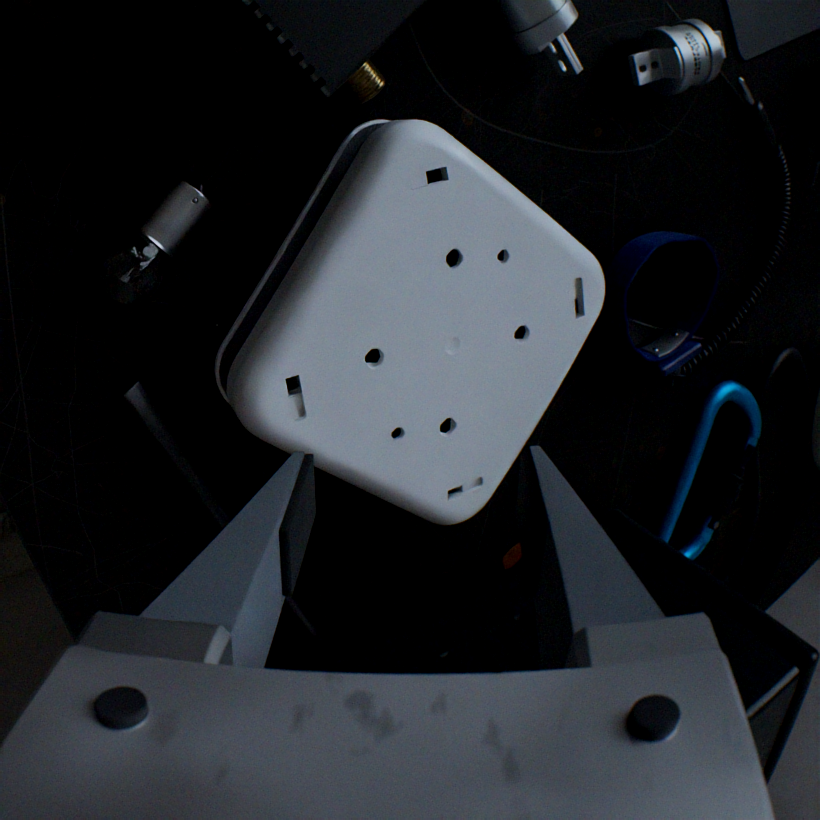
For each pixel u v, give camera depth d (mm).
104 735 70
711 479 320
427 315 231
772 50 283
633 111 273
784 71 286
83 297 251
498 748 58
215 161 250
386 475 238
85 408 258
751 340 308
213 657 93
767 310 307
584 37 264
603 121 271
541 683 65
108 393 258
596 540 106
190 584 117
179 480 268
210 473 269
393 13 208
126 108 243
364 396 232
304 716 69
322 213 237
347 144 250
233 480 271
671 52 245
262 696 74
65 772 65
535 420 245
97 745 69
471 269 230
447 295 231
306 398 229
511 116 264
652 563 254
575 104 268
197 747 67
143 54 241
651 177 279
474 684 68
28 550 264
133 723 71
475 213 227
